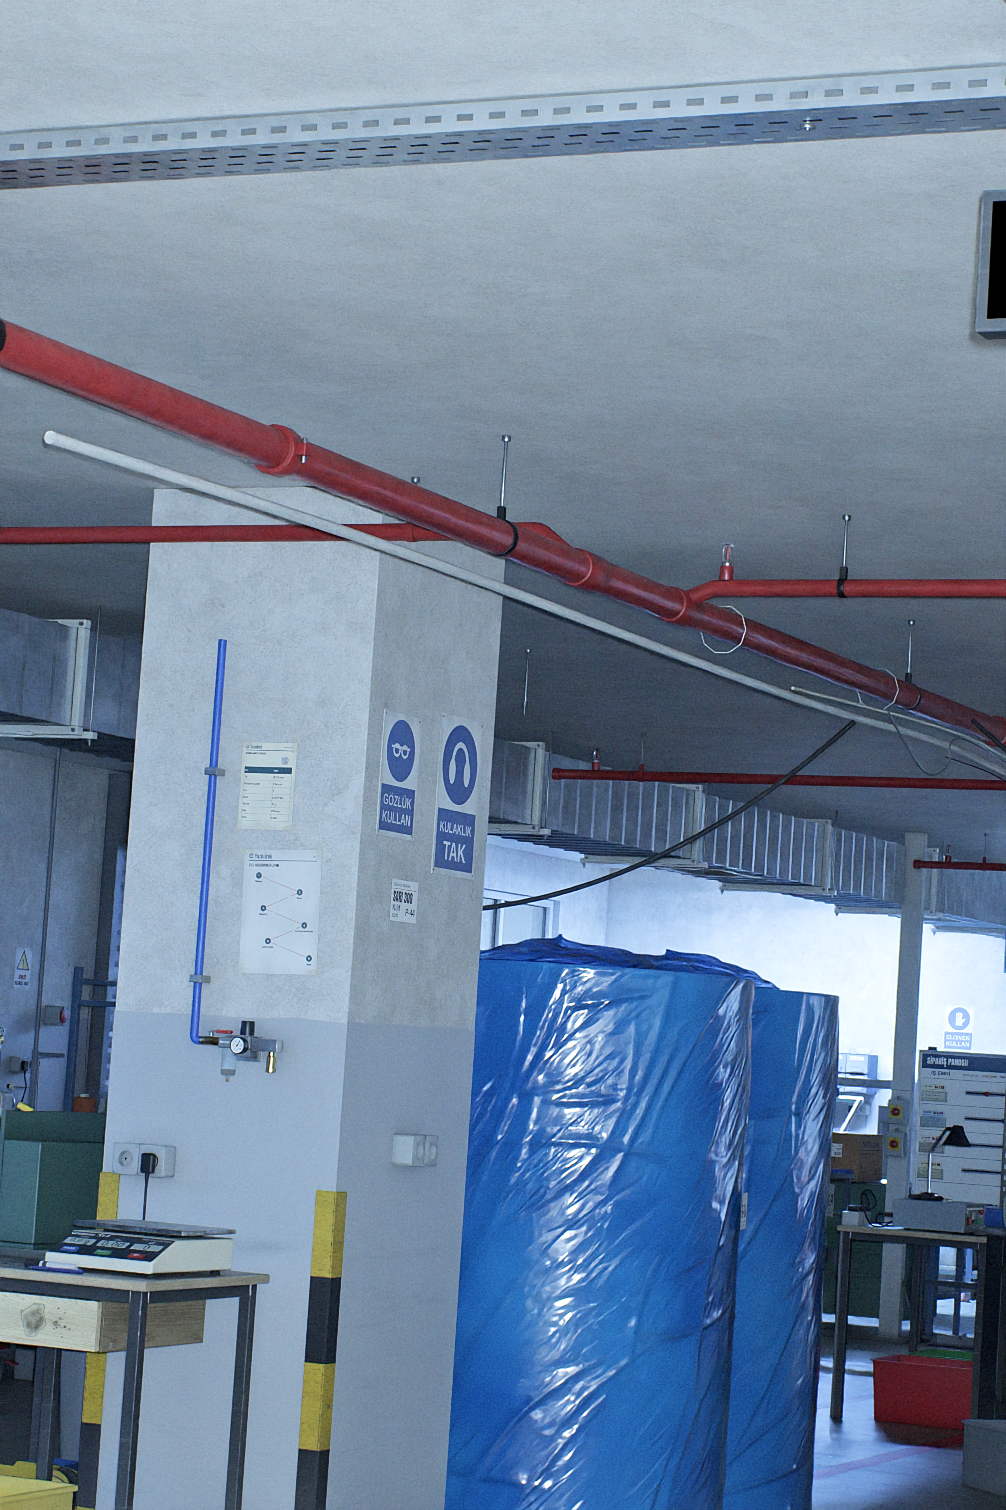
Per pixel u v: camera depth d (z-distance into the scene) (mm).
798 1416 10284
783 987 22779
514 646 11141
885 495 7816
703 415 7001
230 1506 7858
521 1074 9013
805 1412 10327
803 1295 10306
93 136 5055
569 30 4445
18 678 10438
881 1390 13470
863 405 6790
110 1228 7705
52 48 4679
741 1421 10115
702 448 7374
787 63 4528
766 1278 10186
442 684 8426
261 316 6321
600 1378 8938
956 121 4586
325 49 4601
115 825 17460
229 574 8274
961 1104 17708
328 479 6587
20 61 4752
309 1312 7958
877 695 9592
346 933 8031
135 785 8322
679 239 5528
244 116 4960
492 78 4686
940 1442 12804
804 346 6277
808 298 5888
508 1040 9042
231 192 5410
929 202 5195
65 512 8877
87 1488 8159
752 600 9694
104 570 9946
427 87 4750
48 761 16992
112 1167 8170
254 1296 7913
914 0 4230
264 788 8166
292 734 8151
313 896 8078
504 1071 9034
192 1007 8142
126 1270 7546
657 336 6273
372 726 8090
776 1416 10196
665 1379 9020
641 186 5210
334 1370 7971
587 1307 8949
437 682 8400
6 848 16668
